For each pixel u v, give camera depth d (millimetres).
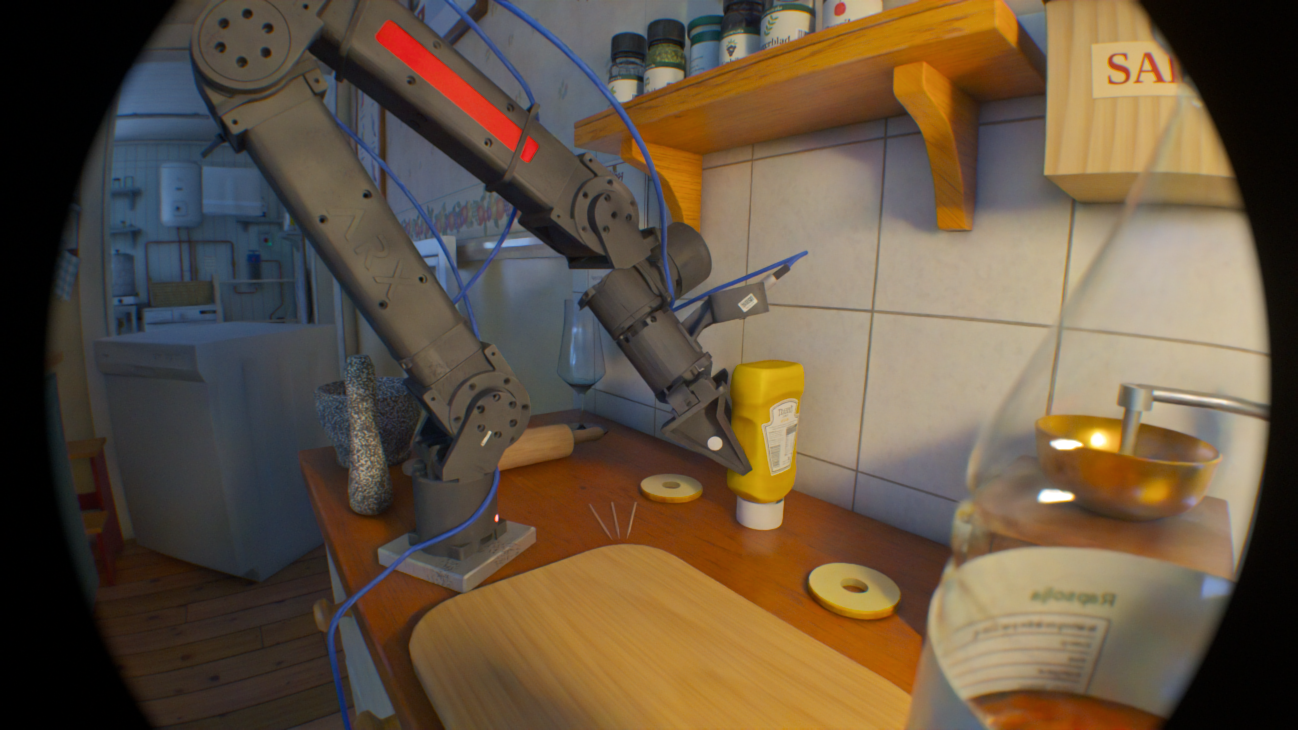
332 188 293
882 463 481
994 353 397
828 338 511
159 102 2985
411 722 244
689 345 446
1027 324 376
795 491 553
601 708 244
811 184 508
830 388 515
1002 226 382
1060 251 353
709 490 549
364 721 332
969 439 418
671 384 465
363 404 443
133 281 3639
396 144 1642
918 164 426
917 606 351
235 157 4325
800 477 554
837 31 331
